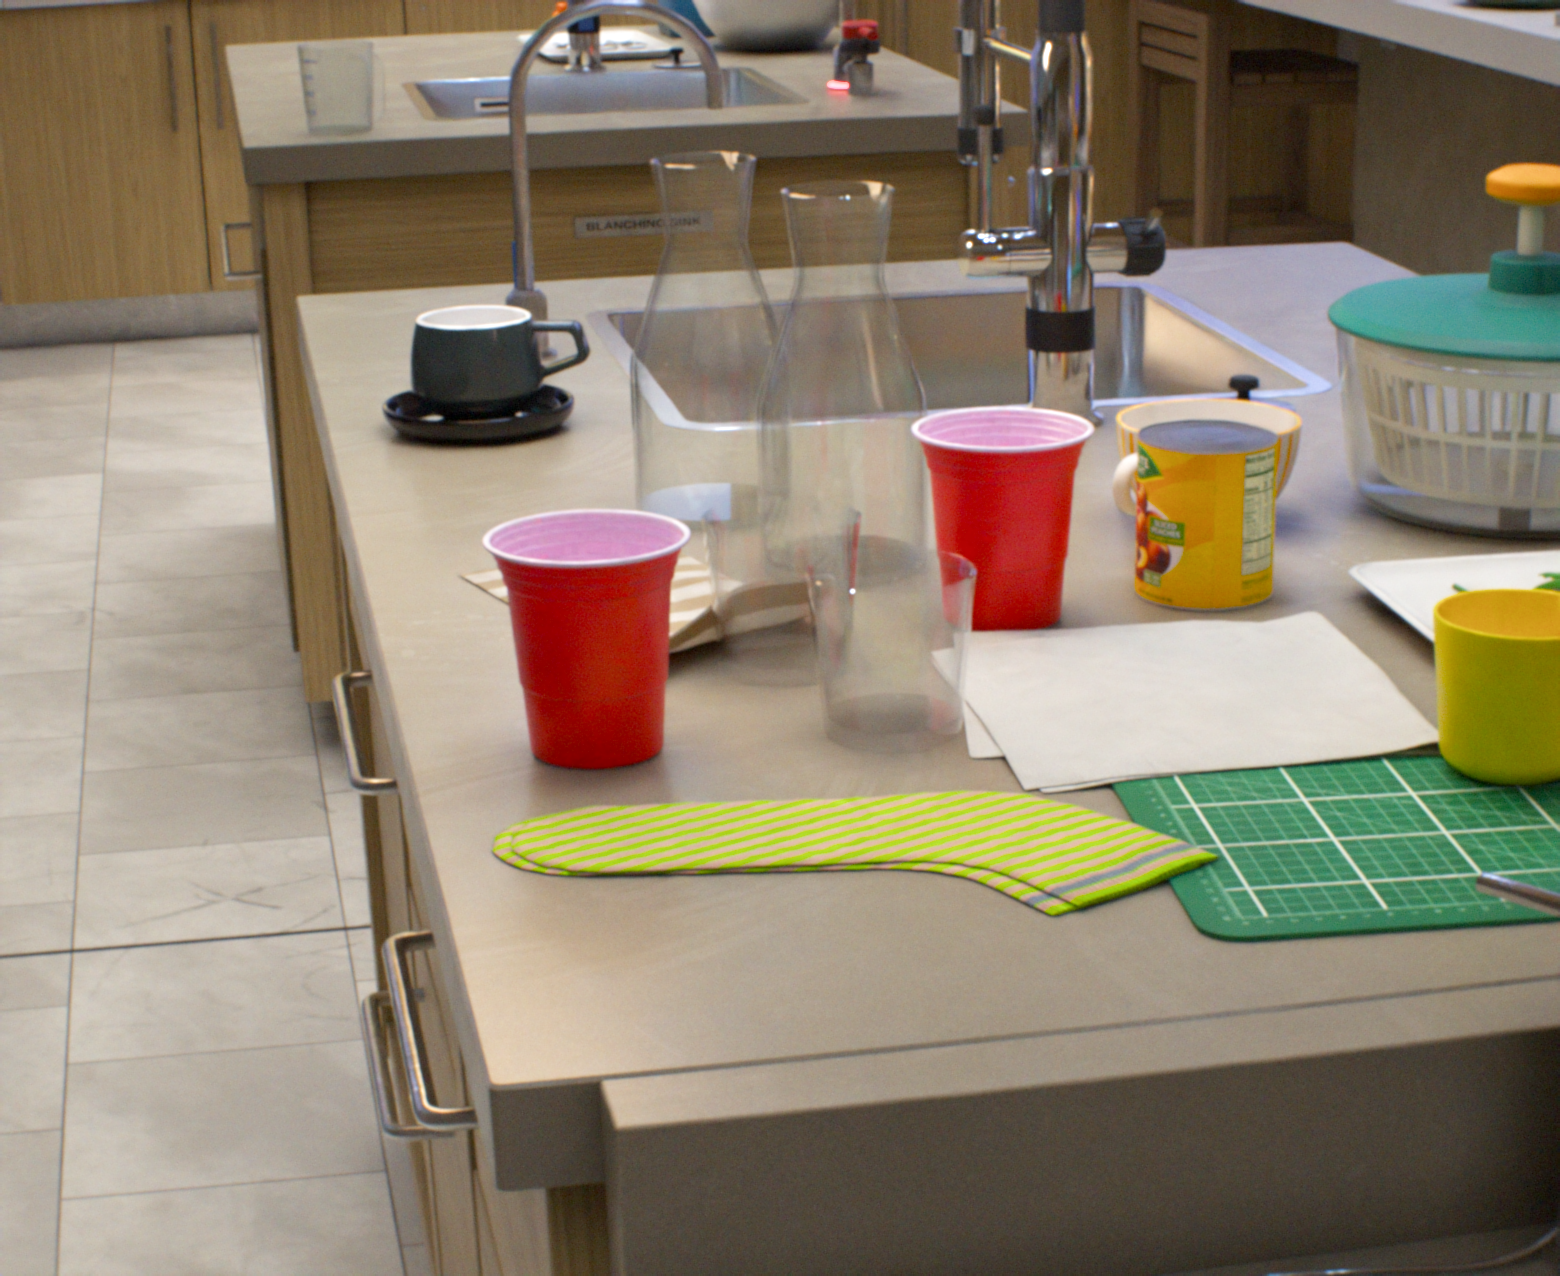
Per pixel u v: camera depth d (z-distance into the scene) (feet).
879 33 15.807
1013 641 5.053
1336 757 4.496
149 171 20.576
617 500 6.106
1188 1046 3.580
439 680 4.993
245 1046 9.825
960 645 5.099
